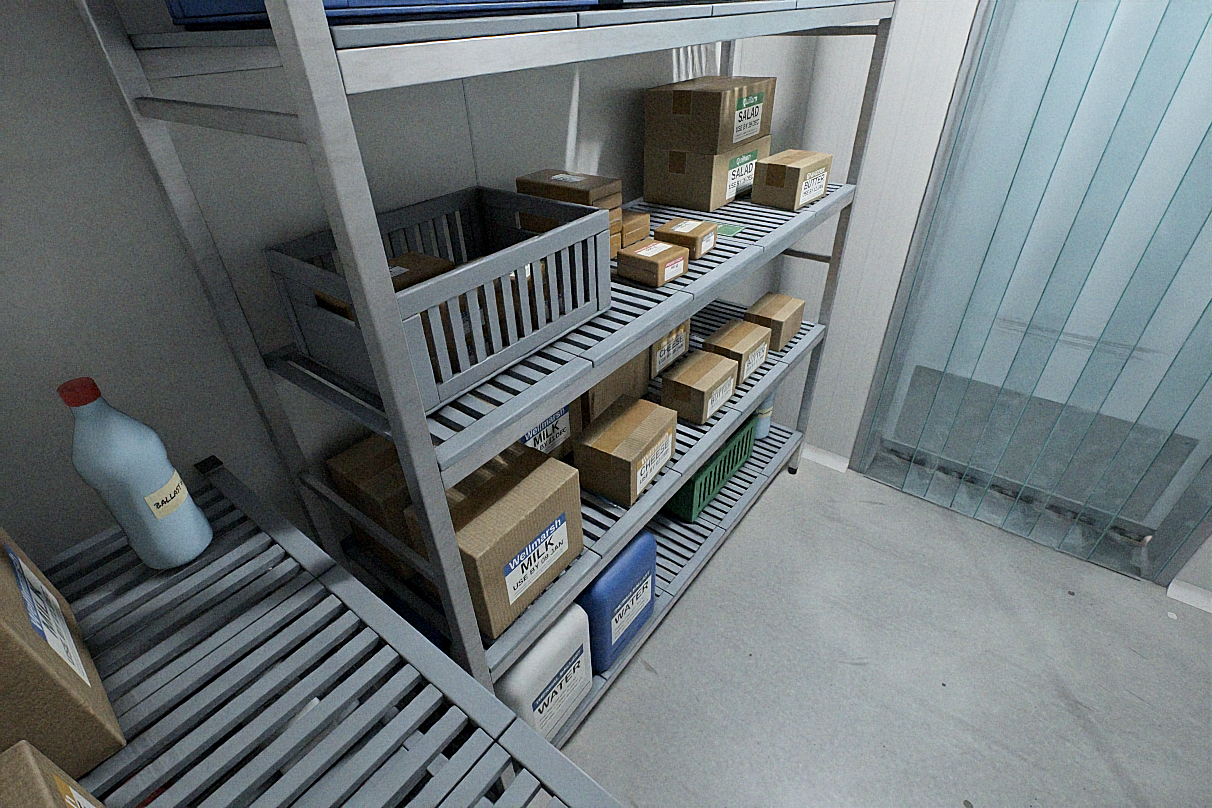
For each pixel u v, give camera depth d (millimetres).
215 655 613
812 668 1543
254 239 884
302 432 1056
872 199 1707
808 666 1548
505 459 1018
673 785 1326
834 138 1694
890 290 1796
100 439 605
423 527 710
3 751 463
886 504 2025
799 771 1339
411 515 914
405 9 556
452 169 1120
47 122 670
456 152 1114
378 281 529
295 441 968
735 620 1671
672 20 737
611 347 880
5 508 757
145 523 660
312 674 591
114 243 754
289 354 905
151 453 640
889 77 1543
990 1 1350
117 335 790
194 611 664
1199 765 1315
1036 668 1518
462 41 517
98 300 761
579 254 871
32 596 545
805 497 2069
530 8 679
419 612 1005
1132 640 1571
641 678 1539
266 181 871
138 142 699
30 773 407
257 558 722
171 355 849
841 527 1946
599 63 1335
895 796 1290
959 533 1904
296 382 842
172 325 837
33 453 761
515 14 666
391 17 556
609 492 1208
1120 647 1556
